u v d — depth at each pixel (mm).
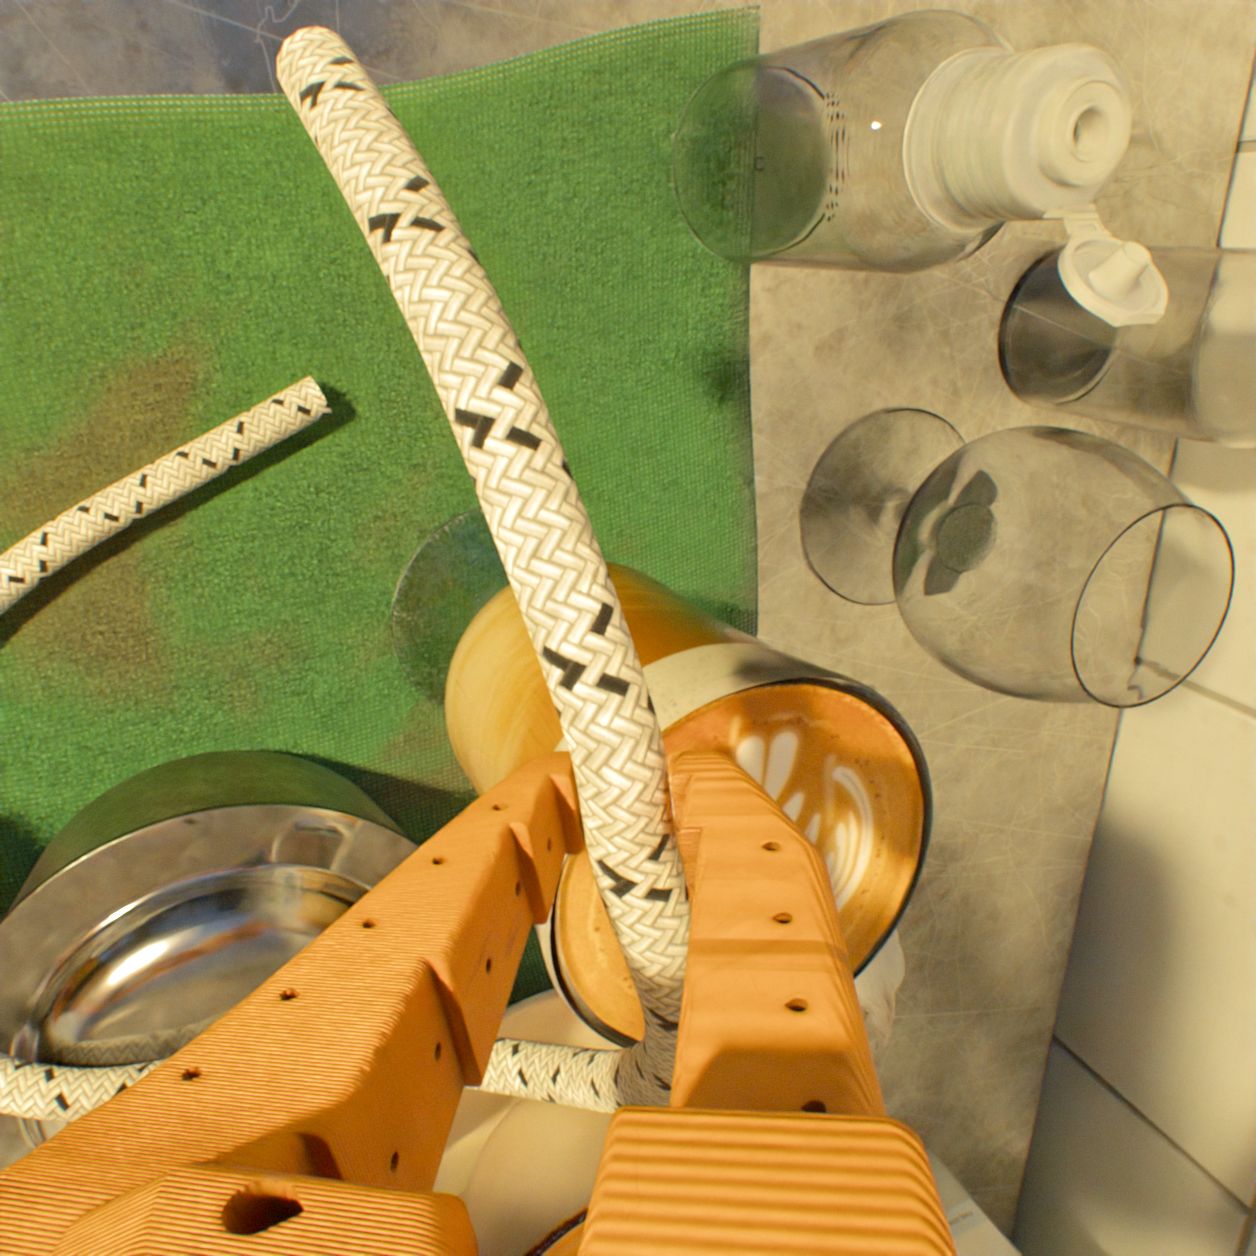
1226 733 412
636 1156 60
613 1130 62
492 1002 103
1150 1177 472
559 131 273
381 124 124
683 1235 54
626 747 112
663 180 287
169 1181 61
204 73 241
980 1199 503
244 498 274
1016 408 357
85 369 251
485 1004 102
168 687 283
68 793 283
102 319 249
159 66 238
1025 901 443
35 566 252
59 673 272
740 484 326
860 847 194
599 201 282
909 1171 57
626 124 278
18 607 263
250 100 245
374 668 303
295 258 260
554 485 110
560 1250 300
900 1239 52
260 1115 78
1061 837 438
